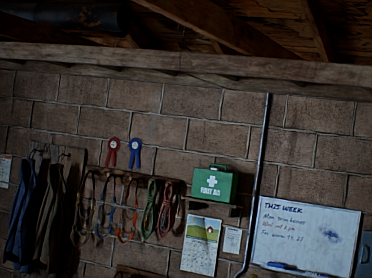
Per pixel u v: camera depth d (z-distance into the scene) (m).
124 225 4.322
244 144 4.009
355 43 3.742
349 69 2.158
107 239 4.371
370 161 3.676
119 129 4.389
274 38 3.966
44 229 4.382
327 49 3.729
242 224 3.978
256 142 3.977
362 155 3.698
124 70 3.007
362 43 3.720
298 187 3.846
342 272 3.681
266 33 3.940
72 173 4.500
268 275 3.884
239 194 3.993
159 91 4.282
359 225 3.665
